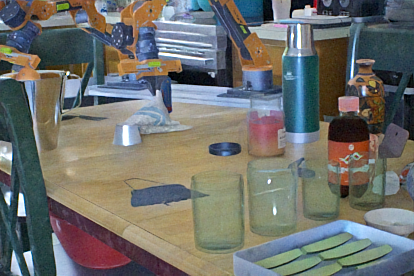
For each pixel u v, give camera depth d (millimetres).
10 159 1925
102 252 1952
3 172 2128
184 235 1349
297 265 1154
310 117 1969
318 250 1219
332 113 3430
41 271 1728
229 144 1952
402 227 1276
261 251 1196
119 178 1721
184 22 3928
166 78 2235
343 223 1293
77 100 2928
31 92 1915
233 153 1886
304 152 1893
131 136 2037
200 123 2272
